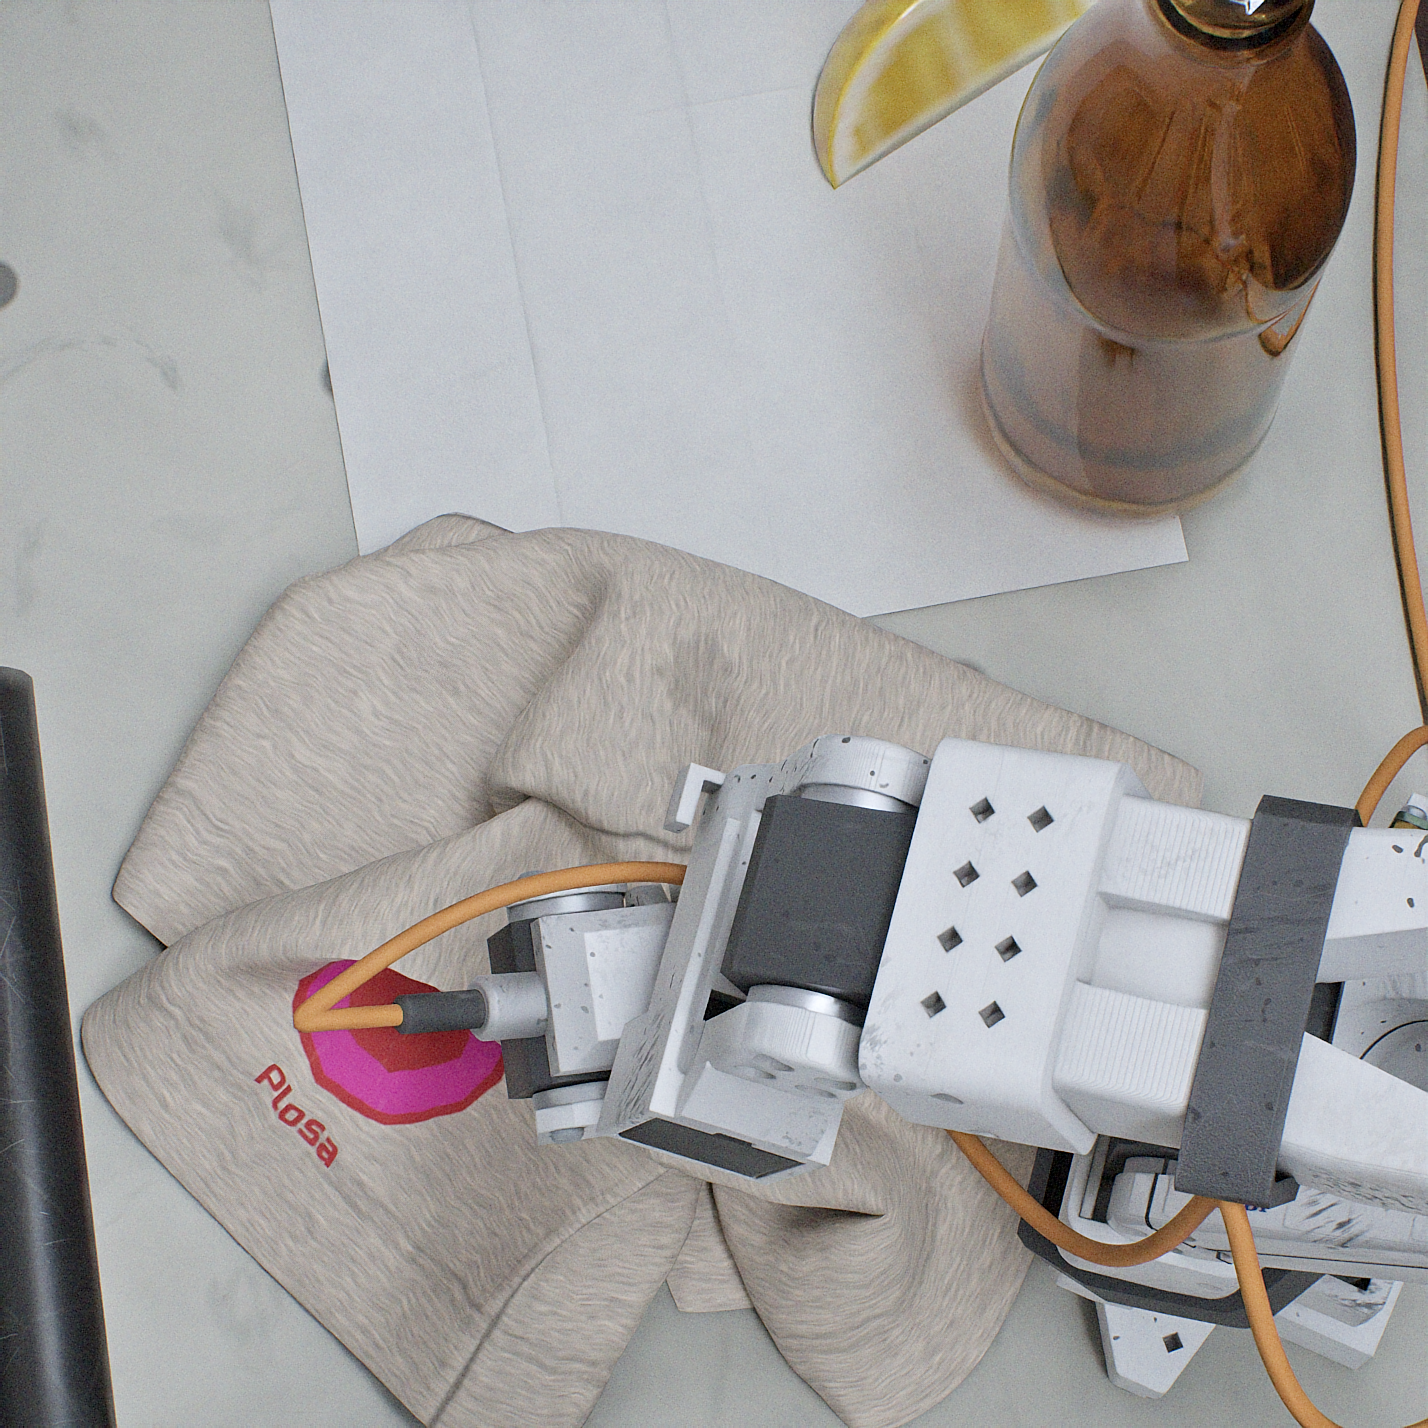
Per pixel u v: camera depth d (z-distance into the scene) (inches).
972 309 31.44
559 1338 28.66
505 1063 25.83
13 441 31.24
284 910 28.84
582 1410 28.87
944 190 31.70
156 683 30.73
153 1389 29.33
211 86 32.01
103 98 31.99
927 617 30.82
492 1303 28.52
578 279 31.53
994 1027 21.52
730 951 22.47
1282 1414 29.23
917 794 22.64
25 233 31.70
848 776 22.58
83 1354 26.06
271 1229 29.50
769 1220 29.06
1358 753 30.52
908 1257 28.71
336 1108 29.46
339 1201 29.40
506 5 32.14
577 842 28.94
